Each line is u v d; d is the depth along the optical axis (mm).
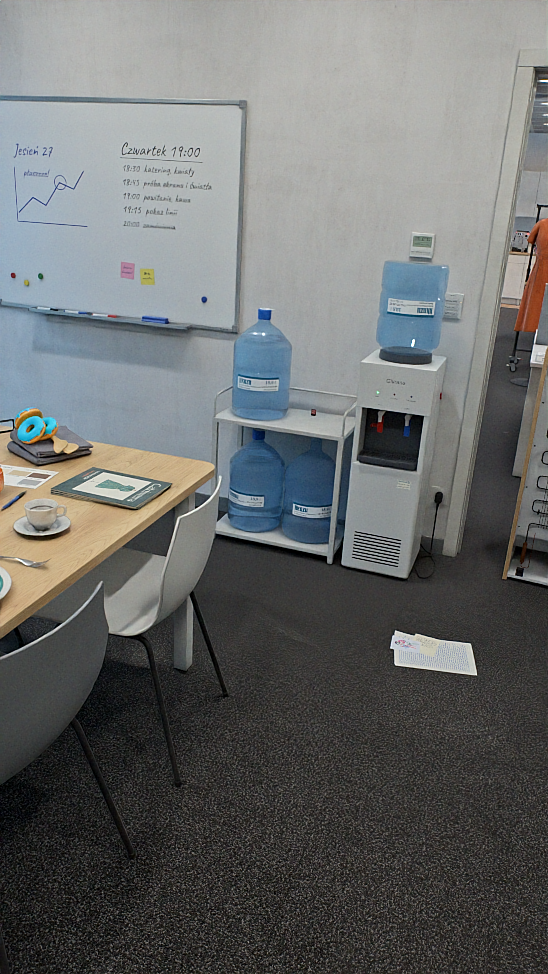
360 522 3282
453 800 2108
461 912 1774
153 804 2033
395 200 3149
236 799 2066
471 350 3246
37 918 1698
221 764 2190
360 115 3085
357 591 3211
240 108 3227
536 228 6834
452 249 3136
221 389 3718
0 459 2364
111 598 2169
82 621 1455
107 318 3718
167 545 3525
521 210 13102
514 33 2810
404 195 3130
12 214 3777
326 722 2393
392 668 2692
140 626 2006
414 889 1826
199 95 3279
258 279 3465
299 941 1681
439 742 2334
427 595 3213
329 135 3152
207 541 2103
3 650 2662
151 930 1686
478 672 2699
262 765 2196
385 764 2228
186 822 1981
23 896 1748
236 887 1803
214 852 1896
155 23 3241
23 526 1880
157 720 2356
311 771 2184
